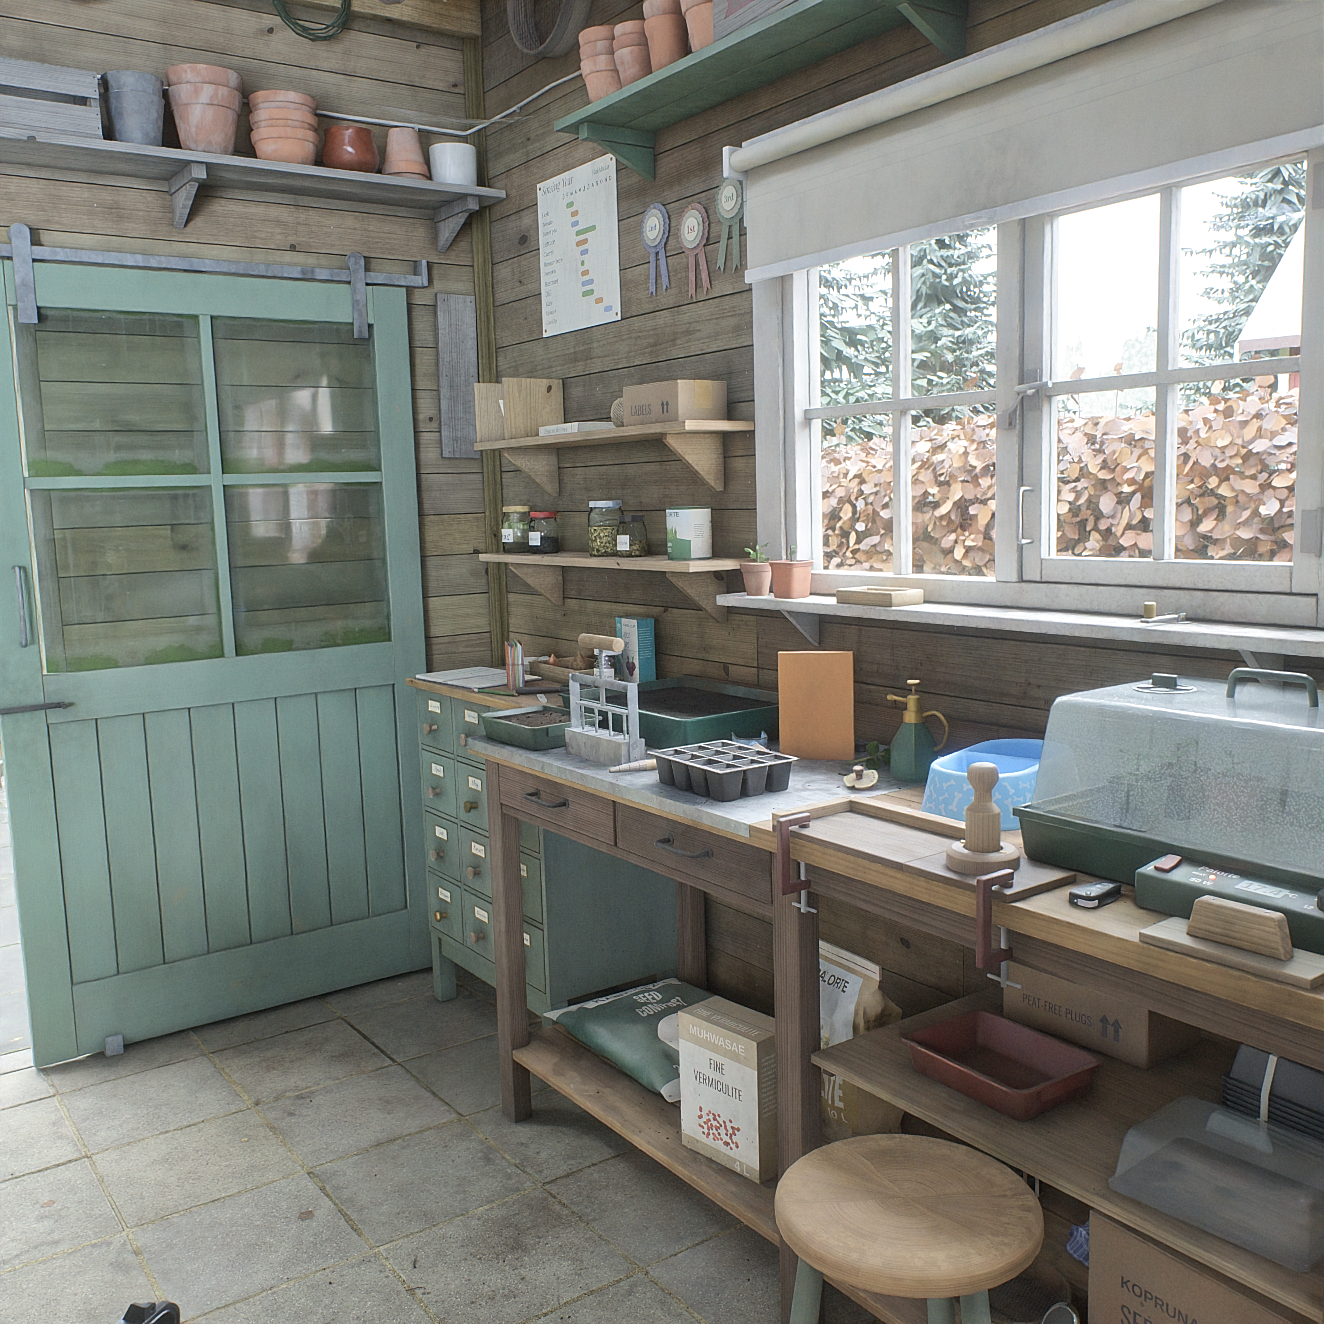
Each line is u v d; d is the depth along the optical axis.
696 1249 2.320
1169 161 1.859
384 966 3.644
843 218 2.410
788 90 2.589
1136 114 1.895
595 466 3.320
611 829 2.350
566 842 2.960
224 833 3.355
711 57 2.465
